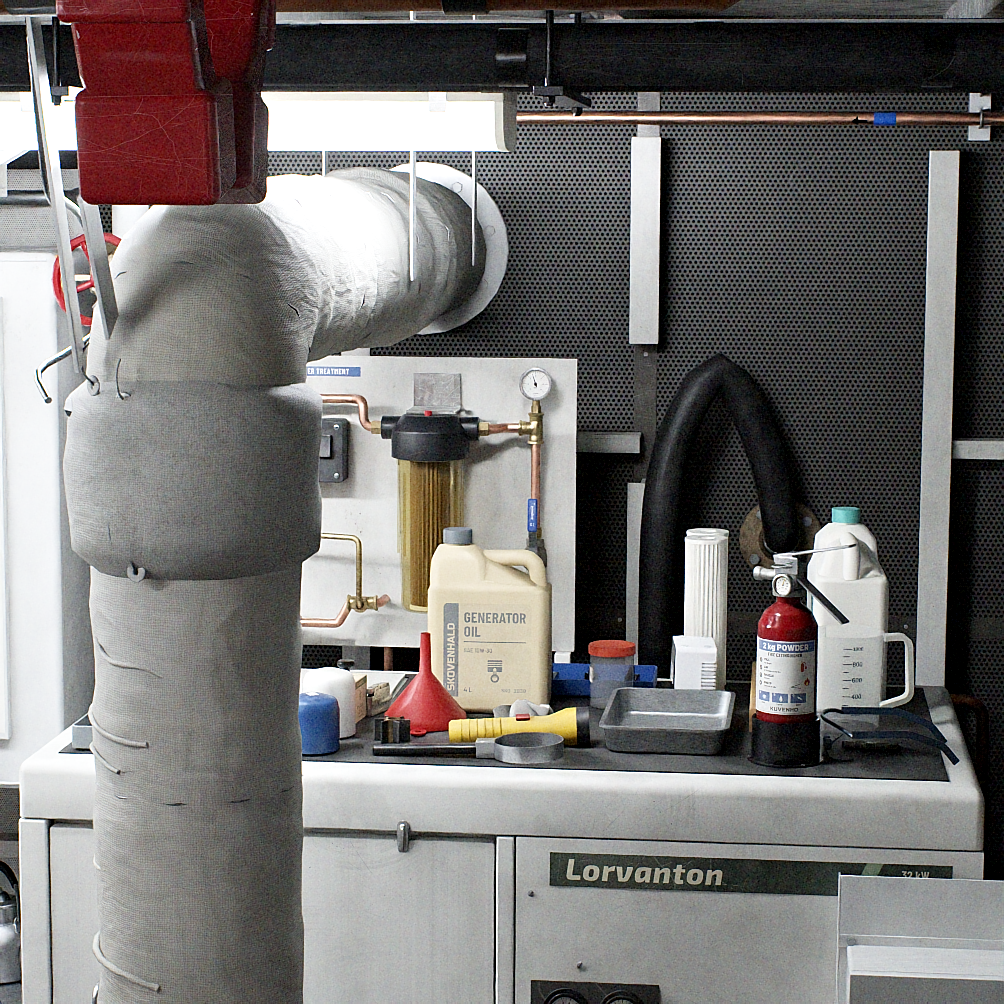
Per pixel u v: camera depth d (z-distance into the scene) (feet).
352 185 10.720
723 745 11.230
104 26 3.296
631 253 13.657
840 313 13.809
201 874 8.431
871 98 13.638
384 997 10.860
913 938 10.473
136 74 3.341
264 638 8.434
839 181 13.716
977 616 13.938
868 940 10.496
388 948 10.828
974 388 13.777
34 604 13.007
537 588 11.788
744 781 10.586
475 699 11.847
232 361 8.258
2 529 12.906
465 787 10.684
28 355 12.837
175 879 8.428
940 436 13.592
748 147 13.749
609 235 13.900
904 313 13.768
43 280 12.777
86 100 3.377
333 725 10.994
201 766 8.377
